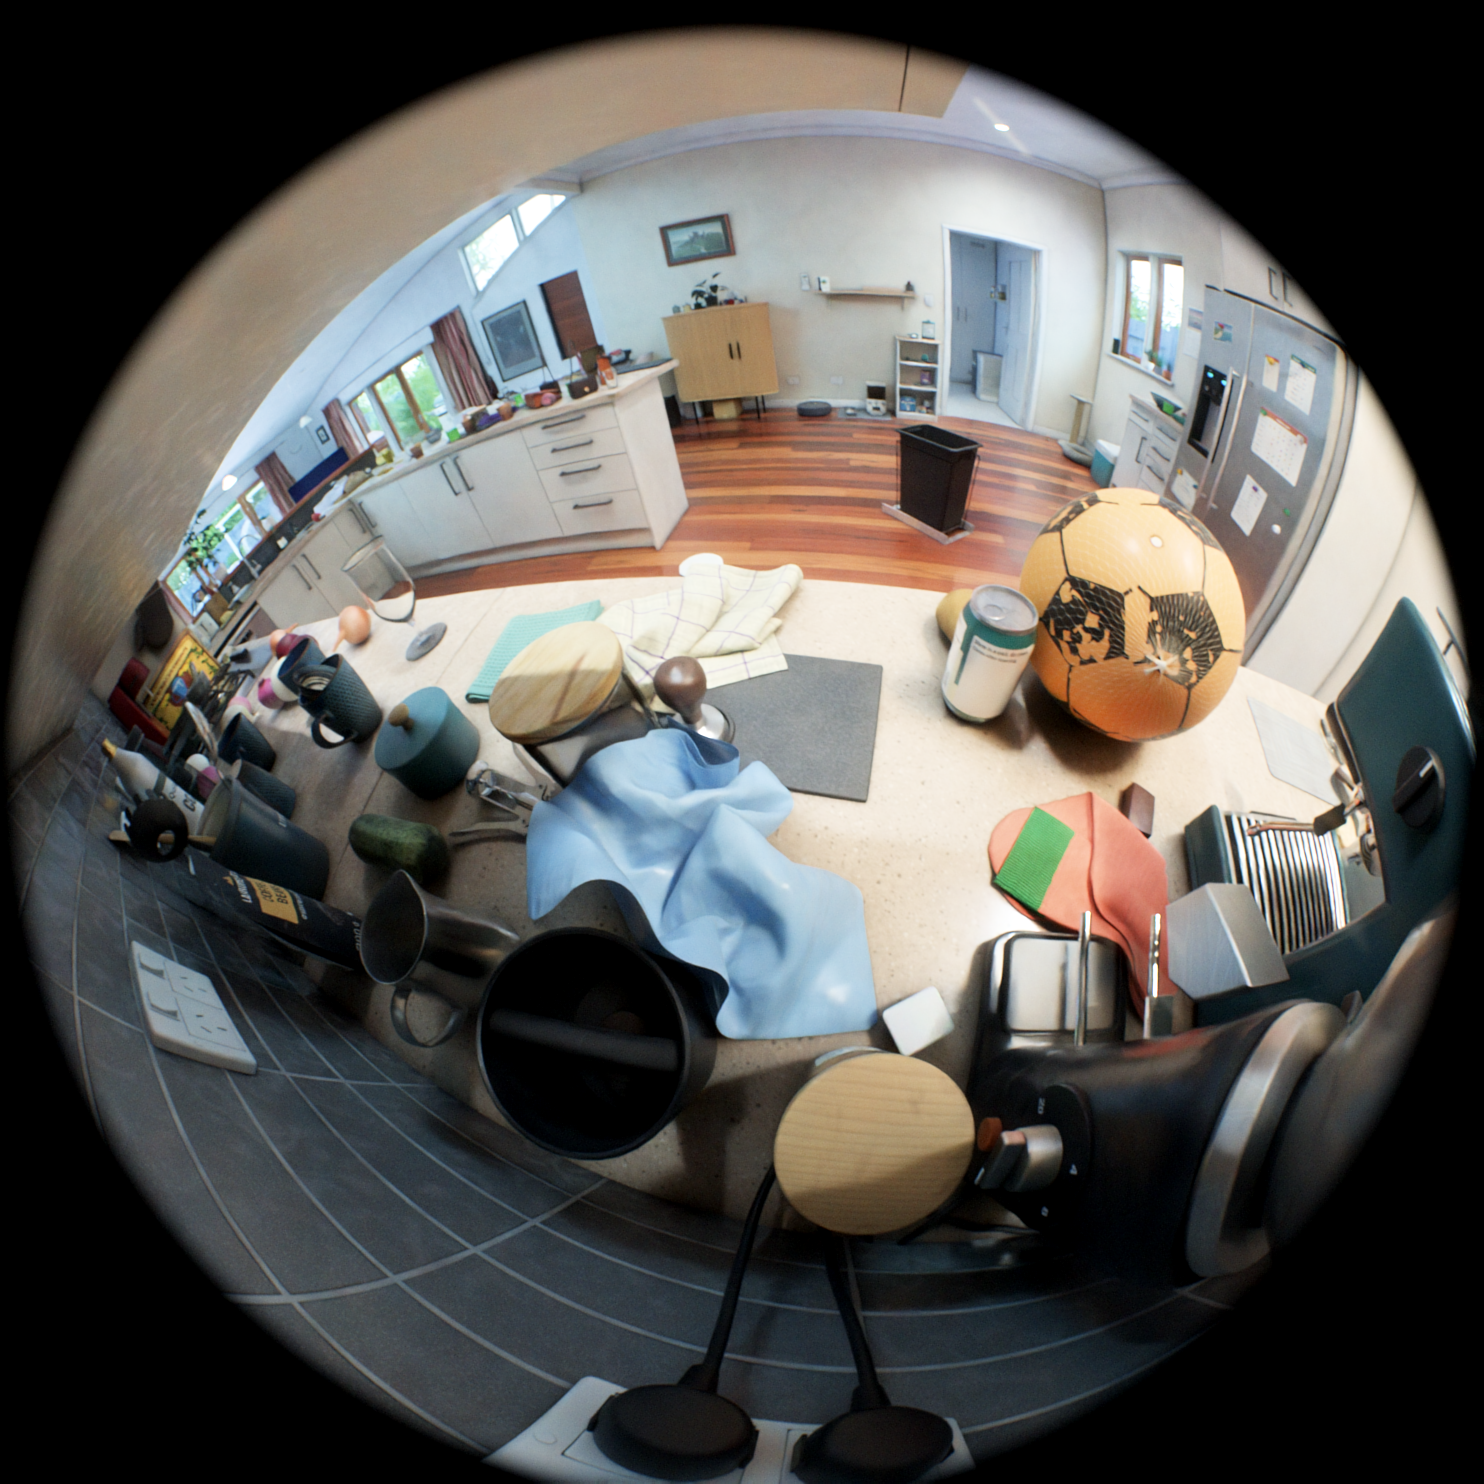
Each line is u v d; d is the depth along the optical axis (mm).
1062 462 2608
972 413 3318
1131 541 204
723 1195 211
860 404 3398
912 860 321
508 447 1777
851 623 461
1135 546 202
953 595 403
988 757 355
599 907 335
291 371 2348
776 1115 240
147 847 131
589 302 3308
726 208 1814
